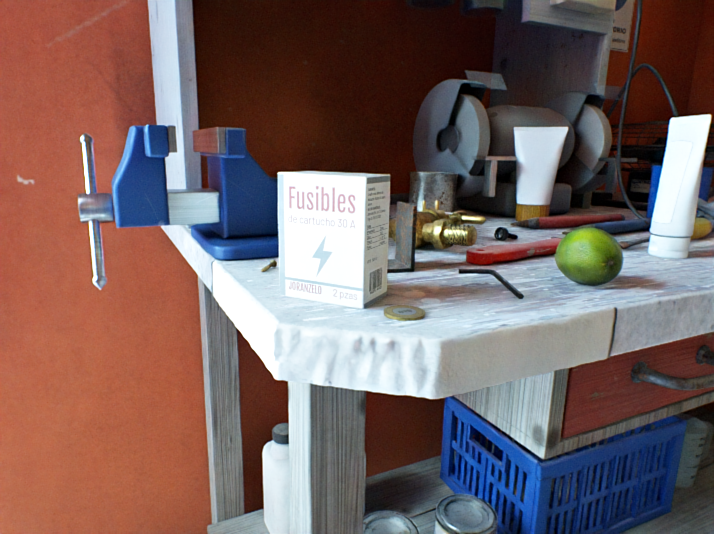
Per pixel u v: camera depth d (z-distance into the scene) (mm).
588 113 920
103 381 959
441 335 302
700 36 1500
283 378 327
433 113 850
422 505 1105
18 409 905
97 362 947
